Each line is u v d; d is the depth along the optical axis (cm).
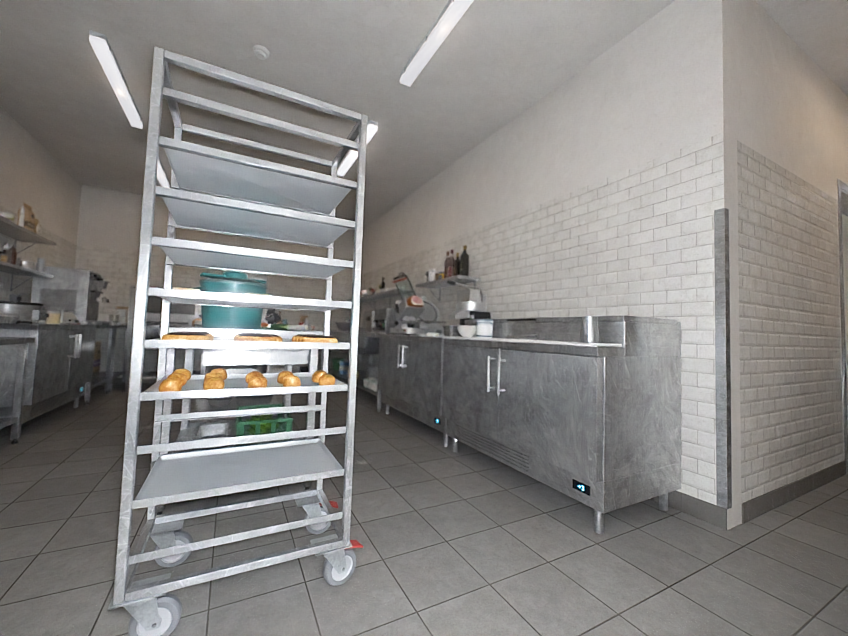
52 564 134.9
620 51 239.4
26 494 188.1
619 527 174.6
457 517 179.1
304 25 236.0
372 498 196.4
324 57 263.2
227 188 140.1
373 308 625.6
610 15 221.3
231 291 187.0
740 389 186.2
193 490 112.5
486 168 363.2
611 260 237.1
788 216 222.9
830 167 262.4
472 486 216.1
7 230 332.7
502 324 253.2
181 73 284.9
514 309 316.2
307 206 157.8
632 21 225.0
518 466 211.4
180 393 106.9
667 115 210.7
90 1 223.5
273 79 288.3
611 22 226.2
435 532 165.0
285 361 201.3
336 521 137.9
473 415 244.2
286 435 120.4
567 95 276.8
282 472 128.8
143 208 102.0
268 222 132.0
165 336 108.7
